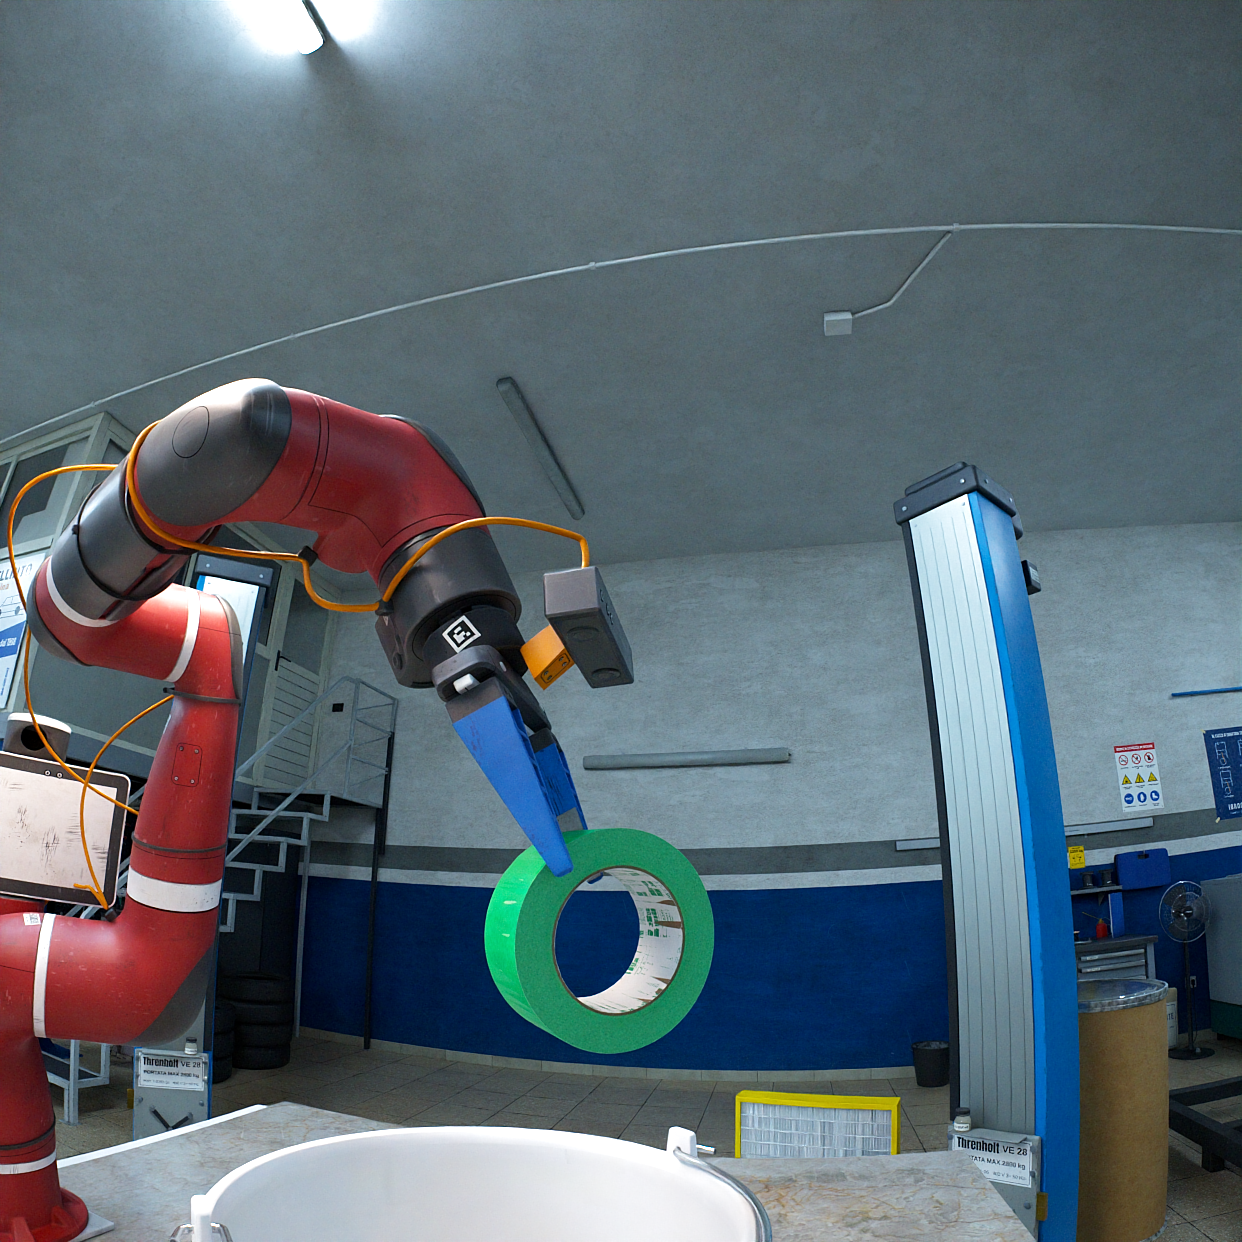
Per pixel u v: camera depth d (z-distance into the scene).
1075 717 4.865
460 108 2.331
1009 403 3.943
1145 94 2.004
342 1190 0.395
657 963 0.384
